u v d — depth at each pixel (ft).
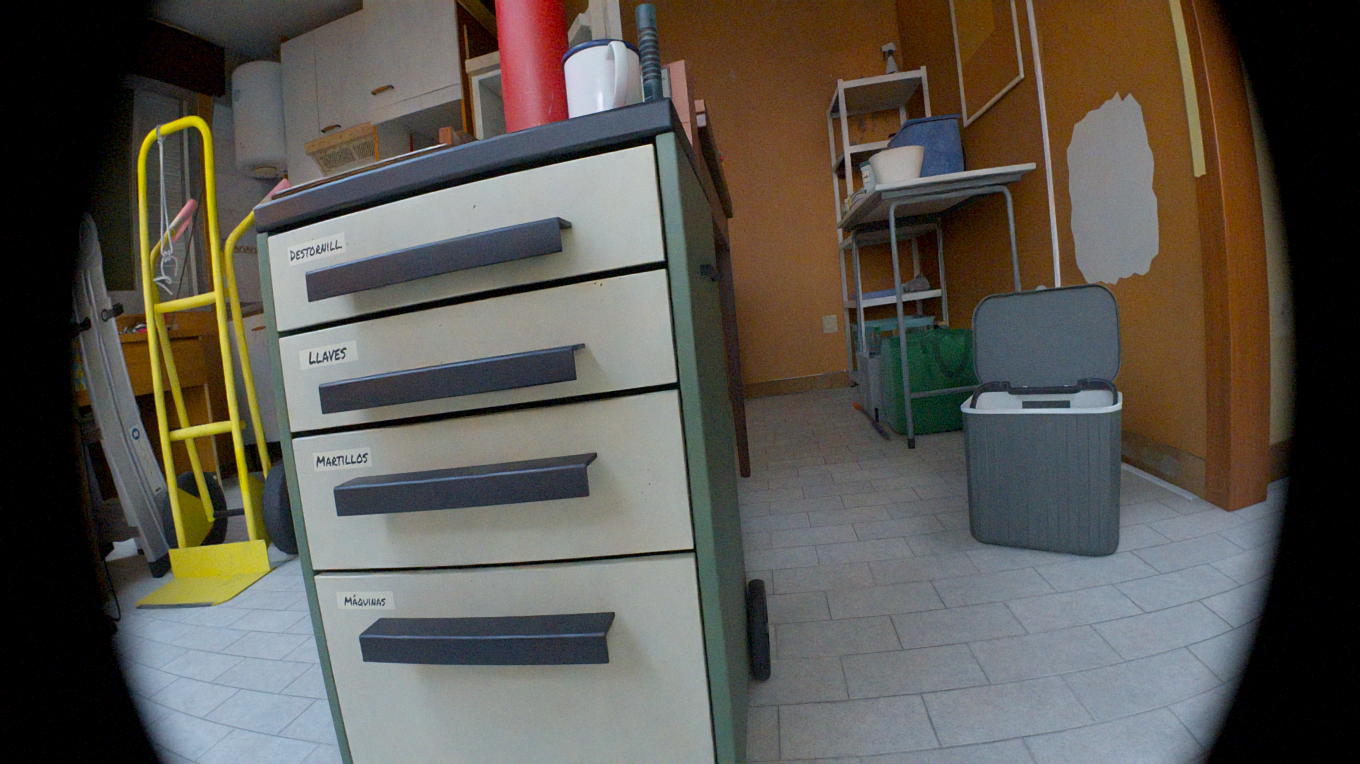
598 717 1.651
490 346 1.605
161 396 4.692
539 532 1.629
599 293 1.544
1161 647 2.187
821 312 10.545
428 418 2.561
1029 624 2.627
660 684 1.611
